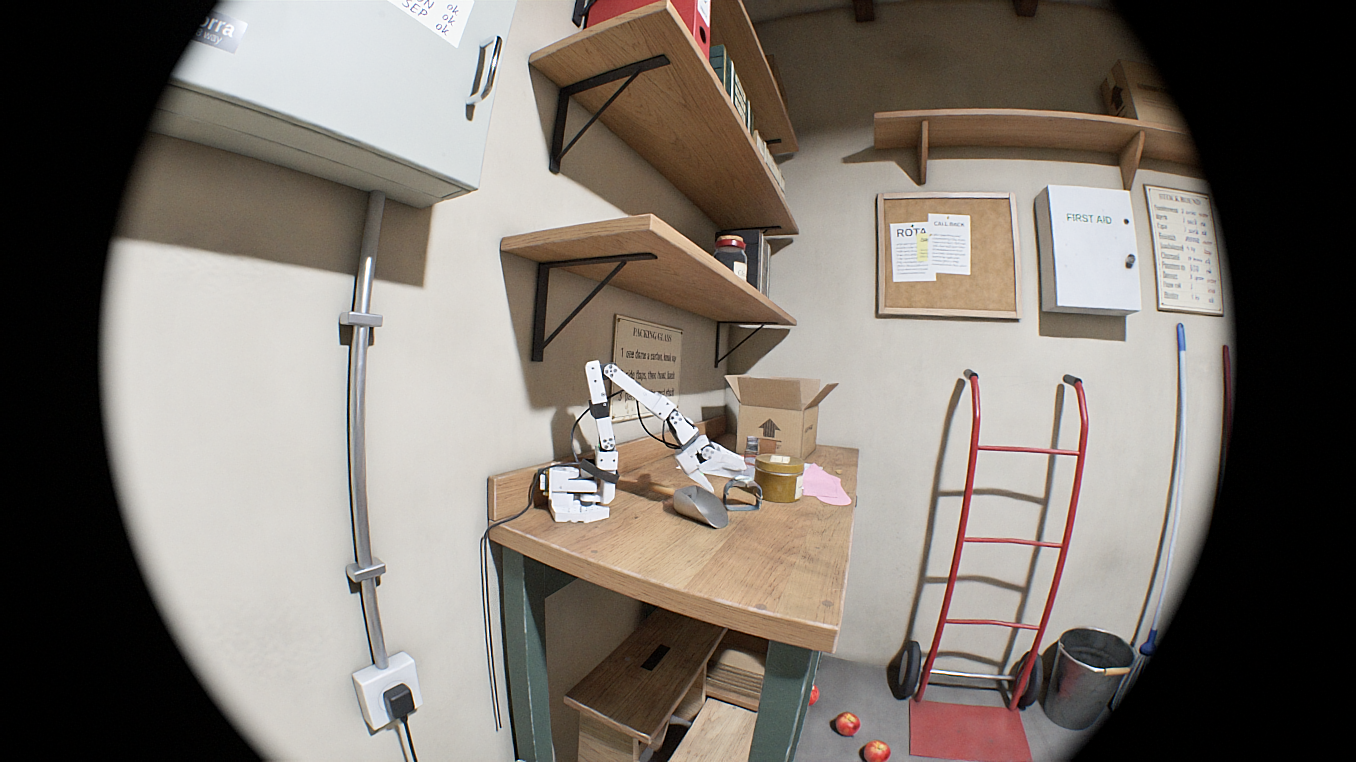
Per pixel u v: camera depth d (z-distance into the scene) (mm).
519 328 656
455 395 549
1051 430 1080
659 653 778
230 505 283
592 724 621
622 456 918
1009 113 976
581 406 812
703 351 1385
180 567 223
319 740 308
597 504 716
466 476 567
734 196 1171
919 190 1306
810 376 1473
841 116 1435
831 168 1454
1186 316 830
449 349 538
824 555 540
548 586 640
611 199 866
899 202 1325
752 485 719
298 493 352
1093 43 932
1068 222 968
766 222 1371
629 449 944
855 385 1399
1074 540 1004
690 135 848
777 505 757
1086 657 860
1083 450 883
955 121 1094
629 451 944
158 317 222
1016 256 1133
